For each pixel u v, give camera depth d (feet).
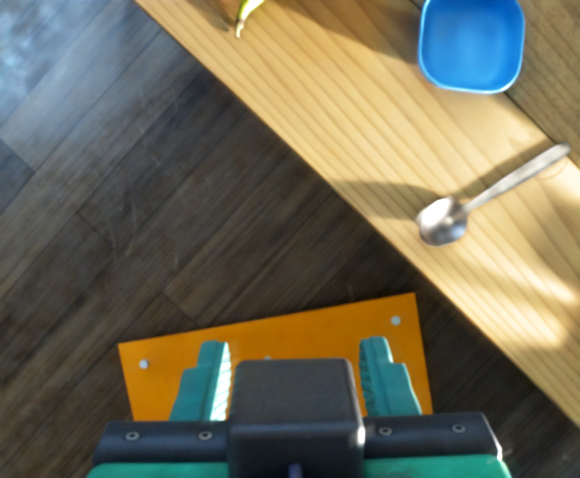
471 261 2.221
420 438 0.594
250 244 4.680
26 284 4.700
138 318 4.723
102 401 4.774
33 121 4.601
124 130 4.609
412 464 0.553
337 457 0.497
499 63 2.128
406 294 4.670
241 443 0.493
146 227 4.668
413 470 0.546
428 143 2.187
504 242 2.216
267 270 4.696
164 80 4.581
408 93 2.173
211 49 2.159
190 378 0.795
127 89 4.585
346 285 4.707
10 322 4.723
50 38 4.551
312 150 2.188
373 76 2.168
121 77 4.578
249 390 0.543
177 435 0.608
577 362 2.252
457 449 0.575
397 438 0.595
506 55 2.107
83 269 4.692
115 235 4.672
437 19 2.129
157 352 4.696
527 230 2.213
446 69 2.146
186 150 4.623
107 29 4.548
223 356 0.856
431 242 2.154
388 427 0.612
